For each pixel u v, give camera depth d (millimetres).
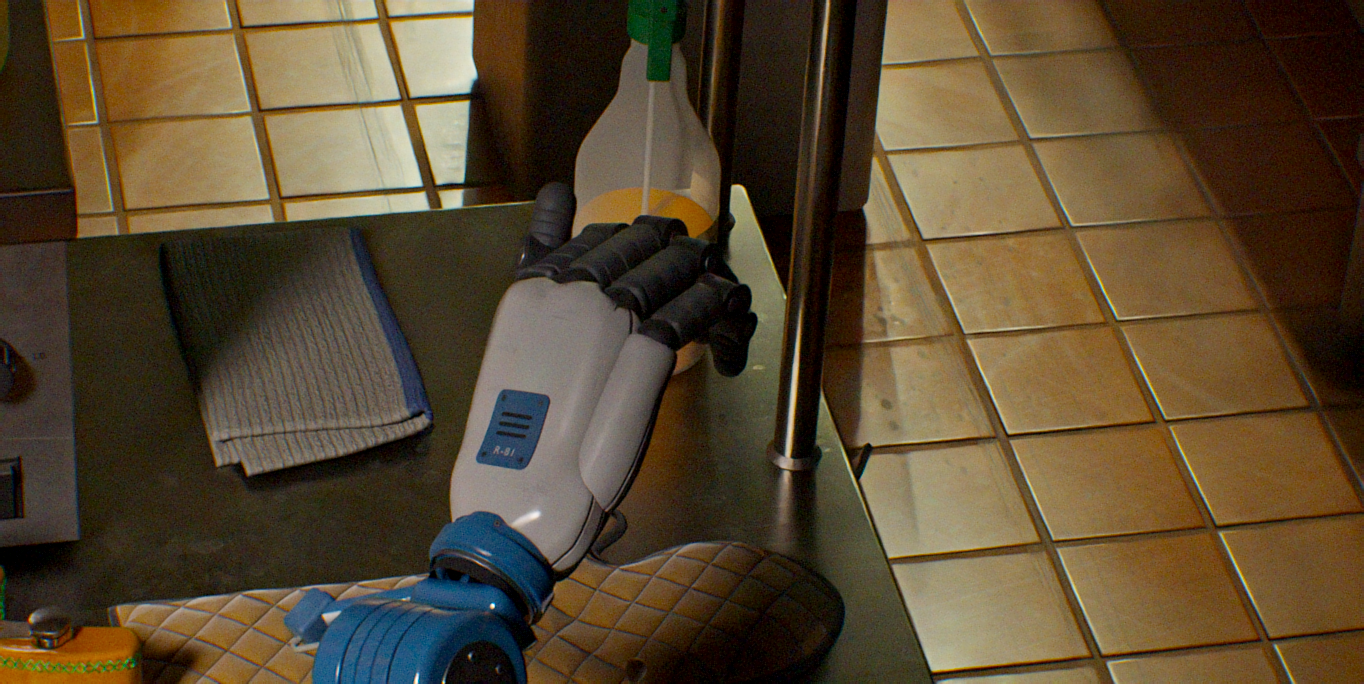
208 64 4378
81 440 2421
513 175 4147
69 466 2295
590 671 2232
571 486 2000
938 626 3703
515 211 2630
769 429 2463
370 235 2601
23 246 2198
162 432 2431
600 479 2002
